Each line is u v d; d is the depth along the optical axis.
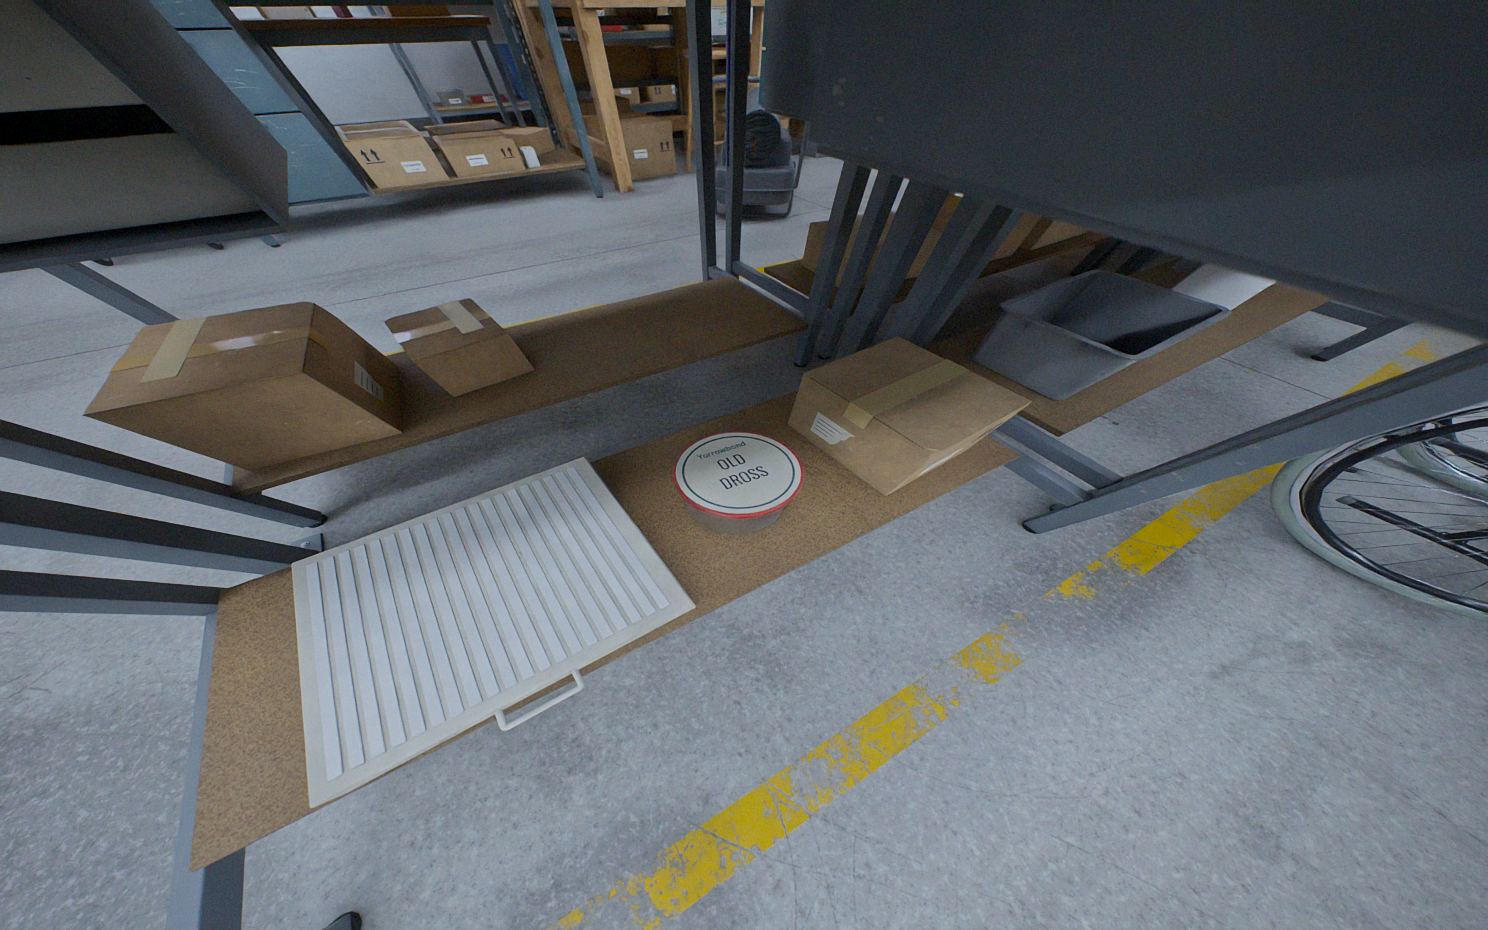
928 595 0.724
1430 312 0.145
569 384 0.856
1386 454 0.945
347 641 0.474
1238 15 0.137
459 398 0.827
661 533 0.616
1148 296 0.829
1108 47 0.163
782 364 1.186
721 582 0.563
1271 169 0.149
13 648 0.669
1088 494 0.684
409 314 0.823
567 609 0.499
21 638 0.680
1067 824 0.523
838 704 0.613
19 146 0.364
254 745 0.441
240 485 0.679
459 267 1.626
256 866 0.499
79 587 0.434
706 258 1.246
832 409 0.620
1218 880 0.489
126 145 0.389
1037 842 0.512
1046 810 0.532
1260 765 0.562
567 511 0.592
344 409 0.664
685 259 1.670
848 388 0.592
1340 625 0.687
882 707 0.609
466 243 1.787
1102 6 0.159
